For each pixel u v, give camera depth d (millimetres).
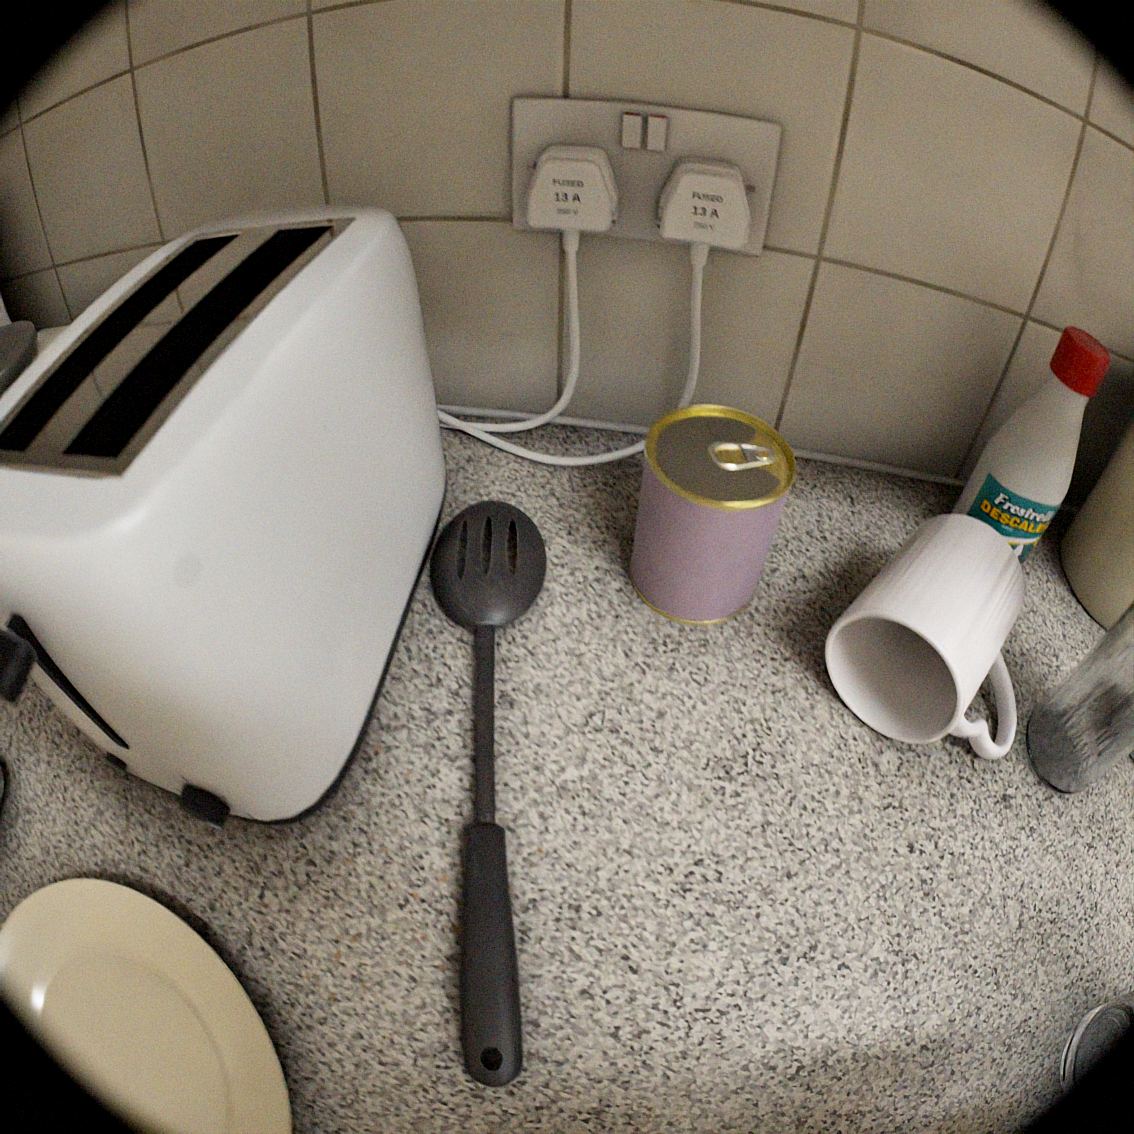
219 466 174
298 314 213
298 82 291
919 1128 176
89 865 245
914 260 332
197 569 172
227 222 290
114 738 216
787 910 261
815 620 367
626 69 279
